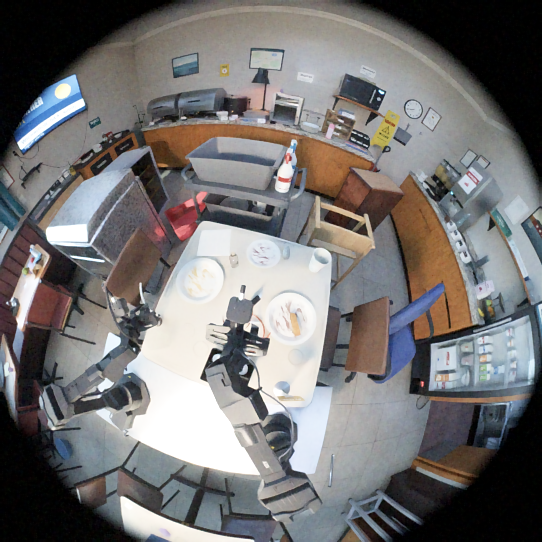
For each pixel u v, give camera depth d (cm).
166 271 147.0
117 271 58.6
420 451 73.2
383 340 58.1
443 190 128.4
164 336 56.9
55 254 89.3
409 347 85.8
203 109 139.5
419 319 133.8
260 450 17.5
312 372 57.8
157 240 126.3
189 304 64.1
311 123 140.9
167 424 43.9
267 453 17.3
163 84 112.2
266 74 106.2
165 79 104.5
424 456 62.1
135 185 80.7
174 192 198.4
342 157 154.2
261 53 80.8
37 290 41.0
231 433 46.8
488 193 53.5
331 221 188.7
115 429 70.4
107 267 86.5
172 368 52.1
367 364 60.4
